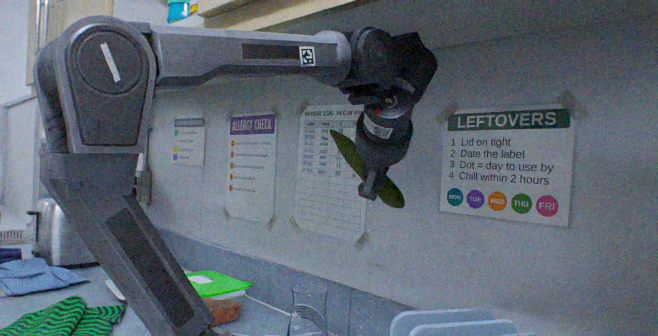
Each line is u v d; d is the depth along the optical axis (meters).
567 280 0.610
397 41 0.540
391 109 0.520
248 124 1.151
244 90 1.169
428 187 0.766
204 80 0.354
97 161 0.288
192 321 0.354
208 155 1.294
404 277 0.799
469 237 0.712
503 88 0.677
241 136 1.172
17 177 2.428
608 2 0.509
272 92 1.084
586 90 0.597
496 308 0.679
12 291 0.982
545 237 0.631
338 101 0.924
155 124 1.550
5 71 3.173
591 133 0.592
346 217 0.899
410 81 0.534
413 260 0.786
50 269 1.137
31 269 1.084
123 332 0.842
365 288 0.863
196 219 1.337
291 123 1.031
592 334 0.586
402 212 0.804
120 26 0.289
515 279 0.660
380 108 0.521
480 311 0.557
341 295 0.874
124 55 0.289
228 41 0.361
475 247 0.705
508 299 0.667
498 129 0.679
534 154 0.641
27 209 2.214
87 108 0.276
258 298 1.067
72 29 0.269
